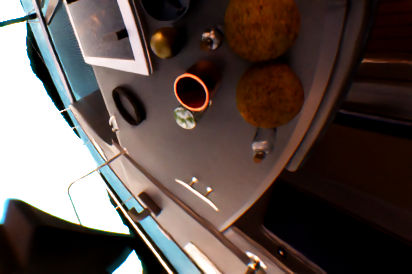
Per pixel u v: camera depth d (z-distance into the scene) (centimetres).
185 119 27.3
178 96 27.3
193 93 27.8
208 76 21.4
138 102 60.5
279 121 9.4
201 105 22.9
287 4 6.8
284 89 8.8
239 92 16.2
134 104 60.0
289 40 7.5
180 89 27.9
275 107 9.6
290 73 8.8
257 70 13.1
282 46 8.3
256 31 10.2
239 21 12.2
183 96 27.5
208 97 20.2
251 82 13.6
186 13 21.9
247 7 10.7
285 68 9.6
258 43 10.5
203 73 22.0
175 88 27.2
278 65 10.5
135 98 61.5
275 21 8.0
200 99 25.4
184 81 28.6
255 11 9.7
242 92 15.3
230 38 14.9
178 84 27.4
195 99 26.2
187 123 27.0
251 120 13.4
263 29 9.4
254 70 13.7
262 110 11.2
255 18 9.9
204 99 24.4
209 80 21.0
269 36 9.0
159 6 29.8
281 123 9.3
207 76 21.4
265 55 10.4
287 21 7.0
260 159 11.0
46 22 359.4
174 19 25.9
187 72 24.1
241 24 12.0
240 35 12.7
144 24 39.4
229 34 14.8
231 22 13.7
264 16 8.9
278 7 7.5
